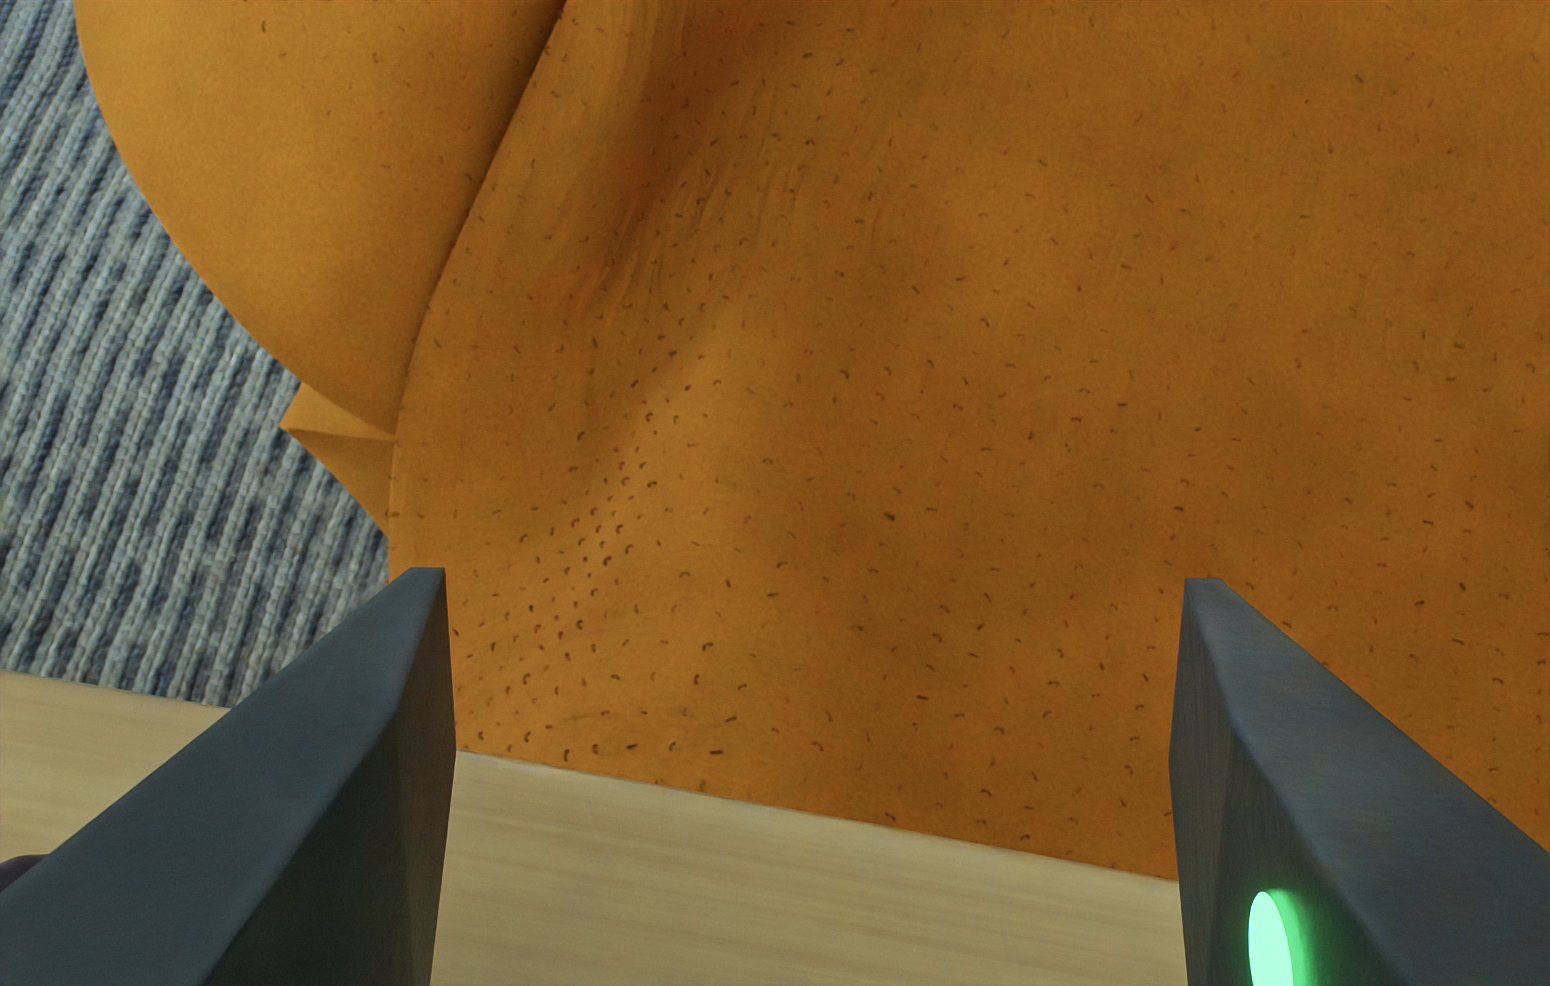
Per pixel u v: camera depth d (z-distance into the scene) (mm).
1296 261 719
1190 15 713
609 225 697
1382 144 719
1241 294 717
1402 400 716
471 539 721
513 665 675
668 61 674
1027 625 653
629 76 670
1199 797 119
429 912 122
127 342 1325
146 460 1277
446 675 126
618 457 701
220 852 99
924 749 618
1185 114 716
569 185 685
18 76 1439
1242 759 109
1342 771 106
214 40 715
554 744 631
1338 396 713
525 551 713
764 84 715
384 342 725
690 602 628
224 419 1300
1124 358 709
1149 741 636
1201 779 118
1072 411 700
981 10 717
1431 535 692
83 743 262
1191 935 121
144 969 92
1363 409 713
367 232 709
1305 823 102
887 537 653
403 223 709
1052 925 263
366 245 710
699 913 259
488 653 692
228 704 1191
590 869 260
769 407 662
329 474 1286
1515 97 716
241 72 711
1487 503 702
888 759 611
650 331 714
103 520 1250
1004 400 698
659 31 665
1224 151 717
